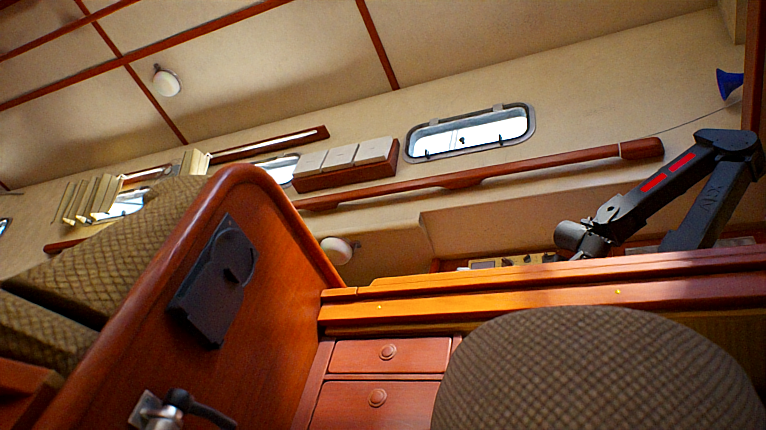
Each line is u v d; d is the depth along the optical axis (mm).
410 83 2021
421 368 837
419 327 887
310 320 957
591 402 473
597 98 1581
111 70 2316
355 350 920
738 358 751
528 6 1717
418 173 1725
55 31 2145
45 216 2755
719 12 1572
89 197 2432
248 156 2239
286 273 909
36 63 2388
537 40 1790
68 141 2724
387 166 1743
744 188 931
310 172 1865
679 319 721
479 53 1871
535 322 567
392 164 1752
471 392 556
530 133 1606
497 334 588
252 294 817
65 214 2427
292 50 2036
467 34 1831
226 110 2329
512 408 504
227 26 2026
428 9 1800
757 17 1039
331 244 1719
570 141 1528
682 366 492
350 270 1863
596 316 545
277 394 839
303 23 1944
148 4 2036
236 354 765
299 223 949
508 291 844
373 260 1792
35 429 500
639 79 1553
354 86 2088
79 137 2682
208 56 2145
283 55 2061
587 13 1691
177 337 669
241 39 2053
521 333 564
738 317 692
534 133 1608
